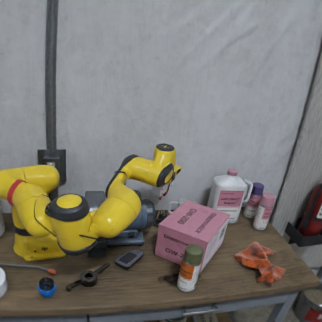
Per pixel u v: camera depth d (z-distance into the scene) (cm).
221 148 159.6
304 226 176.2
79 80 130.6
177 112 146.3
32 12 114.2
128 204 98.2
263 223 153.6
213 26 130.7
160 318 119.1
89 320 112.0
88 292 109.3
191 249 107.8
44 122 135.8
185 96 143.4
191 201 158.0
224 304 123.0
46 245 122.6
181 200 157.8
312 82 152.5
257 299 126.3
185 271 109.8
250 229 155.9
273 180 176.3
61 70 127.1
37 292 106.1
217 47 135.4
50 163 136.6
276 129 161.0
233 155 163.0
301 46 142.4
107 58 128.8
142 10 122.2
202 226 126.3
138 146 150.1
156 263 127.5
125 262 122.3
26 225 91.1
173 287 115.9
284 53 142.5
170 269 125.0
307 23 137.5
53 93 128.4
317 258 212.8
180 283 113.5
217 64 139.0
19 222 116.2
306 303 199.5
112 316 113.1
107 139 145.3
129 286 114.3
